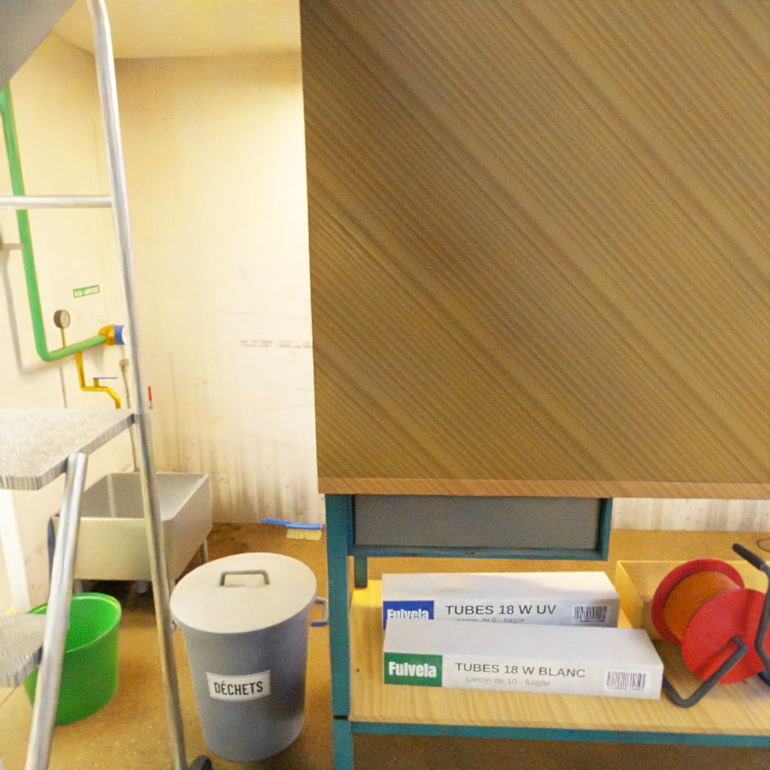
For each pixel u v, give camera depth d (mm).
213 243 2661
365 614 1739
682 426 1162
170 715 1413
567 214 1082
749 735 1351
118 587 2458
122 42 2288
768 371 1129
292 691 1658
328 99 1058
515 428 1181
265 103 2513
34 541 2082
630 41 1012
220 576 1663
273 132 2538
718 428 1159
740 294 1099
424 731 1396
